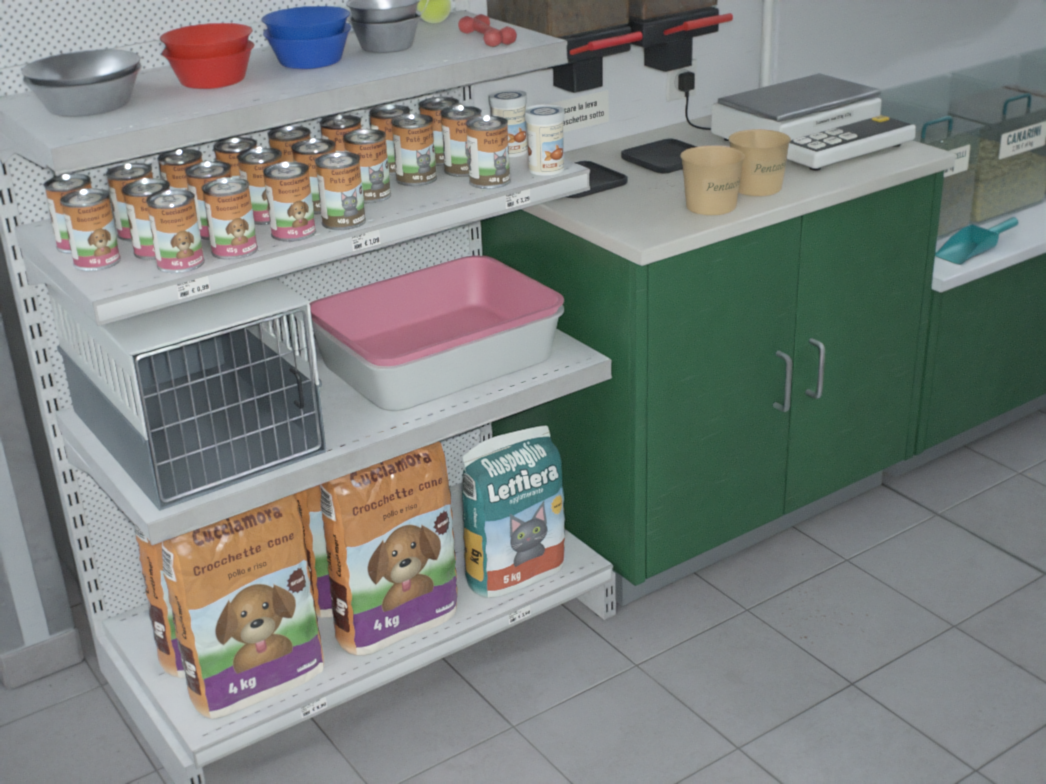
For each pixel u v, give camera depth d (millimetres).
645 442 2669
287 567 2374
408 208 2311
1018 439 3470
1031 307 3276
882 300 2933
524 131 2525
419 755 2540
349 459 2315
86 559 2627
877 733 2544
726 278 2629
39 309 2390
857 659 2734
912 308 3004
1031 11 3698
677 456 2738
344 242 2221
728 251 2605
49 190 2144
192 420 2417
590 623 2872
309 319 2194
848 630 2817
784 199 2651
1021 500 3221
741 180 2670
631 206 2648
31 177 2298
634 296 2512
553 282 2730
